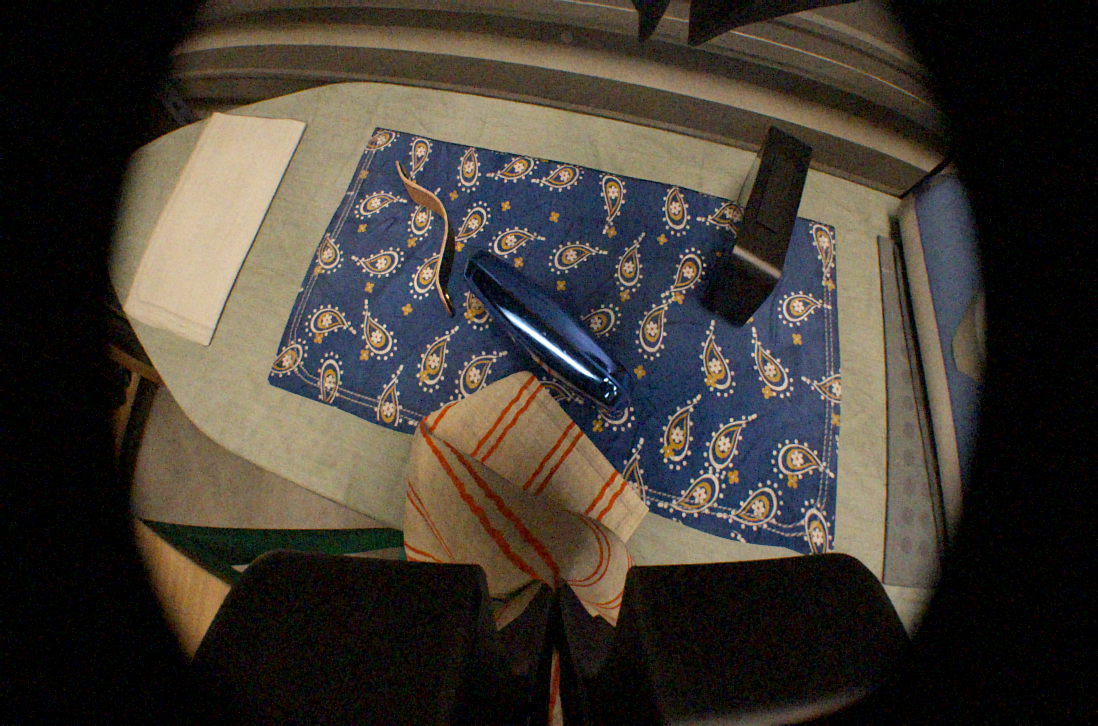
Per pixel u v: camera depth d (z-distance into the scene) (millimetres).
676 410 318
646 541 292
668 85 441
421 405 331
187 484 1179
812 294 340
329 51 517
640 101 466
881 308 334
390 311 359
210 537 377
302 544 543
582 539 147
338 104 447
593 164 396
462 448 311
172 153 454
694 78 434
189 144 454
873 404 309
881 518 282
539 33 449
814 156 447
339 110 444
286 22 509
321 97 453
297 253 387
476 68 490
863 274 345
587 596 173
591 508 299
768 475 298
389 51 498
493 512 167
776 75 403
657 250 361
